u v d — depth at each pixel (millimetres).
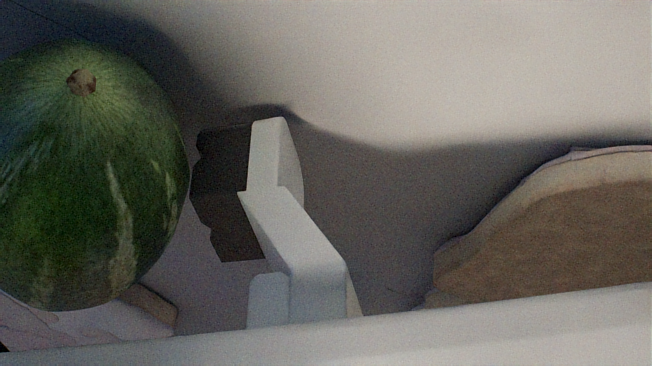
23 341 254
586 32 126
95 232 121
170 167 128
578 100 140
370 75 142
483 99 143
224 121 159
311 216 185
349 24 132
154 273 221
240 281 218
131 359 107
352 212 181
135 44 143
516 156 156
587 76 135
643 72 132
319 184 173
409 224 182
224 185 136
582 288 176
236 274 215
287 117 155
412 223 182
